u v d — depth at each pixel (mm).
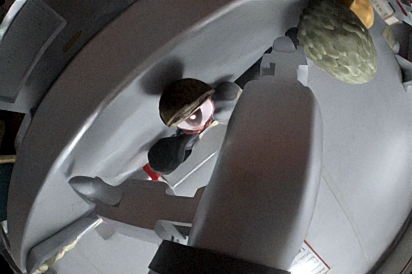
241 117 70
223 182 59
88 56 80
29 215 76
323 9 141
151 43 80
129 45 80
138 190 86
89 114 79
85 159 108
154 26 81
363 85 751
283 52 111
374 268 723
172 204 79
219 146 703
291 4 134
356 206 733
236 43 142
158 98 128
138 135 168
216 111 216
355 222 731
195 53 106
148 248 711
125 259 705
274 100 71
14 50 308
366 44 124
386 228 734
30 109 653
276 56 107
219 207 56
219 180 60
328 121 741
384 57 765
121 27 80
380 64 761
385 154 745
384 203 738
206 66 143
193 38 88
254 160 58
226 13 85
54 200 106
